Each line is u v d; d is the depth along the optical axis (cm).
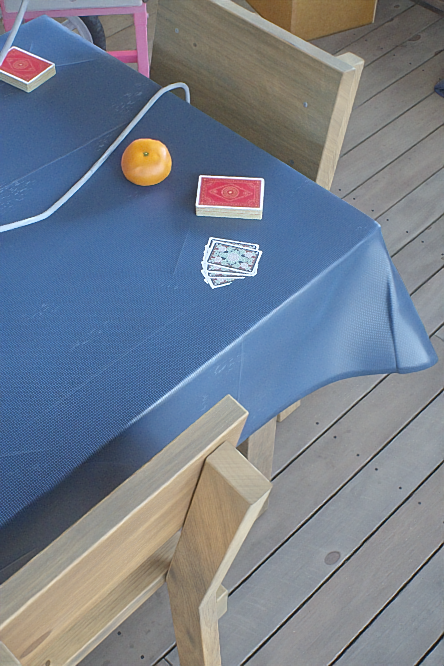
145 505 86.6
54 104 140.0
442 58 282.9
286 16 281.0
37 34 151.5
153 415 105.4
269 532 179.8
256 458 162.3
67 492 100.7
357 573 174.4
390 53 284.2
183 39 148.2
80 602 95.2
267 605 170.2
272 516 182.0
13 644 85.7
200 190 125.3
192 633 130.6
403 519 181.8
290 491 185.6
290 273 117.6
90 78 144.2
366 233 122.5
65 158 131.9
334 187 244.1
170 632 166.7
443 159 252.0
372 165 250.0
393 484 186.9
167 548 127.2
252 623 167.9
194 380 108.0
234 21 139.1
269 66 137.9
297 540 178.7
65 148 133.4
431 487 186.5
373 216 237.1
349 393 201.2
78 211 124.9
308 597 172.1
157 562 125.9
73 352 109.4
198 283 116.7
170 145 133.9
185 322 112.4
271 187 128.1
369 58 282.2
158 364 108.1
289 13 278.6
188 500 100.4
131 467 108.5
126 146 133.7
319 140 137.1
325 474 188.2
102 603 122.0
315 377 134.2
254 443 157.5
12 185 128.2
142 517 89.2
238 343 111.2
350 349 133.6
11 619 78.8
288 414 196.9
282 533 179.7
